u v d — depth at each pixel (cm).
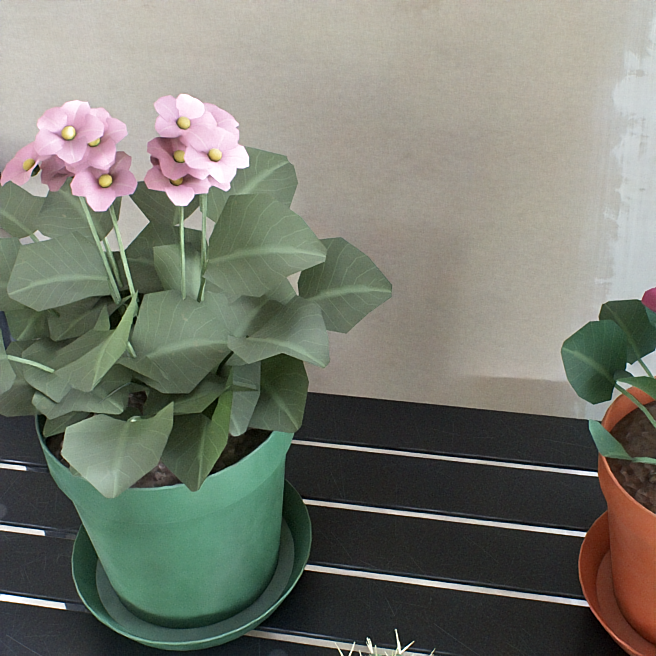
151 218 65.6
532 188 74.8
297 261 56.3
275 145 76.9
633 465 61.6
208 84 75.3
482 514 73.4
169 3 72.6
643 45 67.9
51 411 56.3
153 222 65.5
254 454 59.8
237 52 73.6
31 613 69.5
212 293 60.9
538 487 74.8
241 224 57.7
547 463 76.5
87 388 51.0
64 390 57.2
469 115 72.7
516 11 68.3
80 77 77.0
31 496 76.9
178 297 58.0
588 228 75.6
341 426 80.2
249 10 71.7
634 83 69.3
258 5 71.4
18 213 65.2
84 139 48.8
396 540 72.2
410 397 87.1
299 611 68.5
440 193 76.4
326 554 71.7
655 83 69.0
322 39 71.8
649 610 62.8
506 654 65.4
